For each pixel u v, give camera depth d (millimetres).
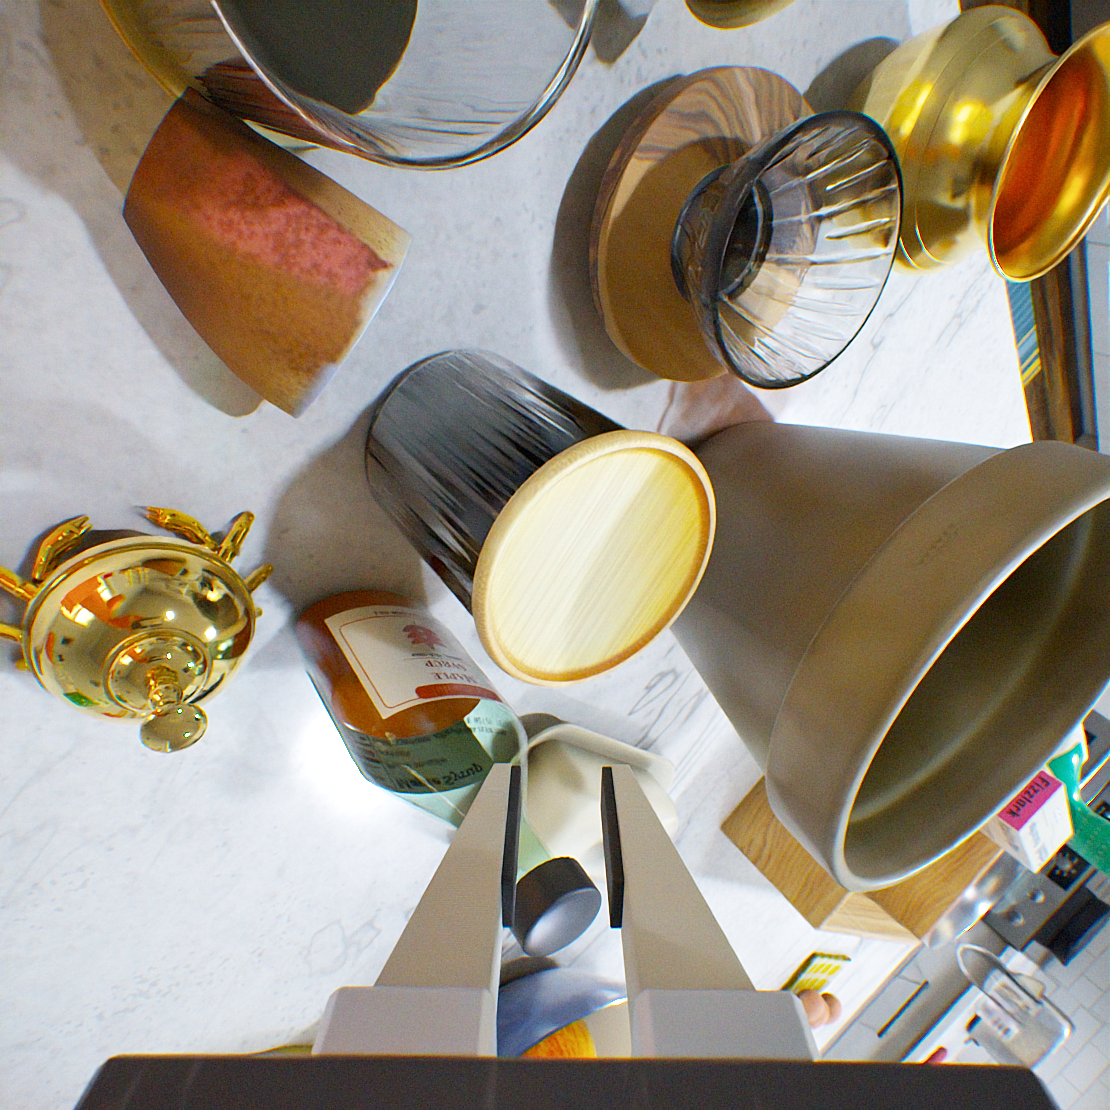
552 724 537
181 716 263
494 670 479
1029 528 290
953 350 569
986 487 312
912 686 292
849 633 314
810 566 350
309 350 252
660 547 304
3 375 271
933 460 355
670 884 122
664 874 125
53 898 391
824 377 506
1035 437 2693
